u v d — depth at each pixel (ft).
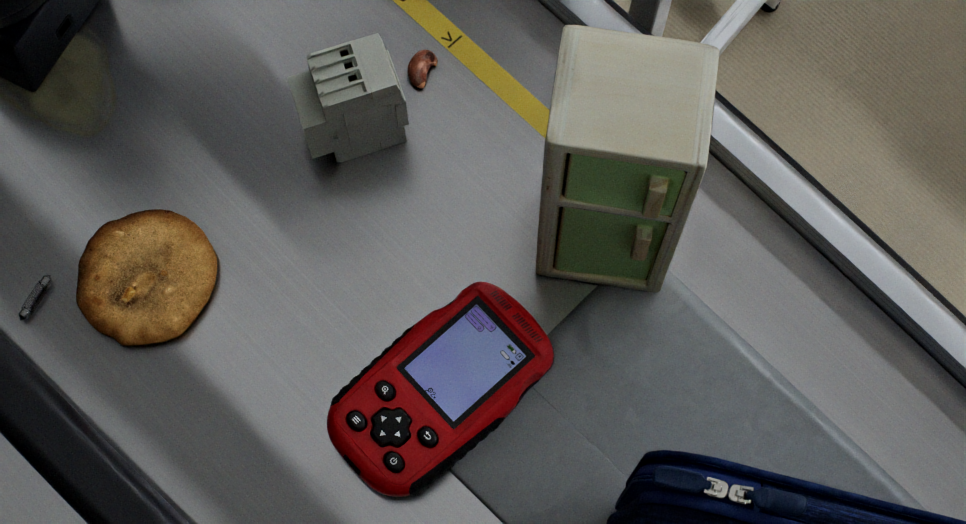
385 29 2.946
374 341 2.735
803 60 6.015
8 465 2.657
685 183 2.185
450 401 2.626
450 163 2.851
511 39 2.938
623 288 2.766
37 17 2.753
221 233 2.805
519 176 2.842
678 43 2.172
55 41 2.869
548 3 2.943
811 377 2.710
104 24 2.955
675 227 2.383
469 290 2.692
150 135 2.873
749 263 2.783
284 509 2.633
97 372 2.716
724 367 2.716
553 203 2.371
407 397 2.621
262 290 2.768
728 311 2.752
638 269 2.674
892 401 2.694
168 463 2.660
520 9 2.960
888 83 5.984
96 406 2.695
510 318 2.668
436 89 2.902
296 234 2.804
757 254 2.789
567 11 2.898
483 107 2.889
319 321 2.748
